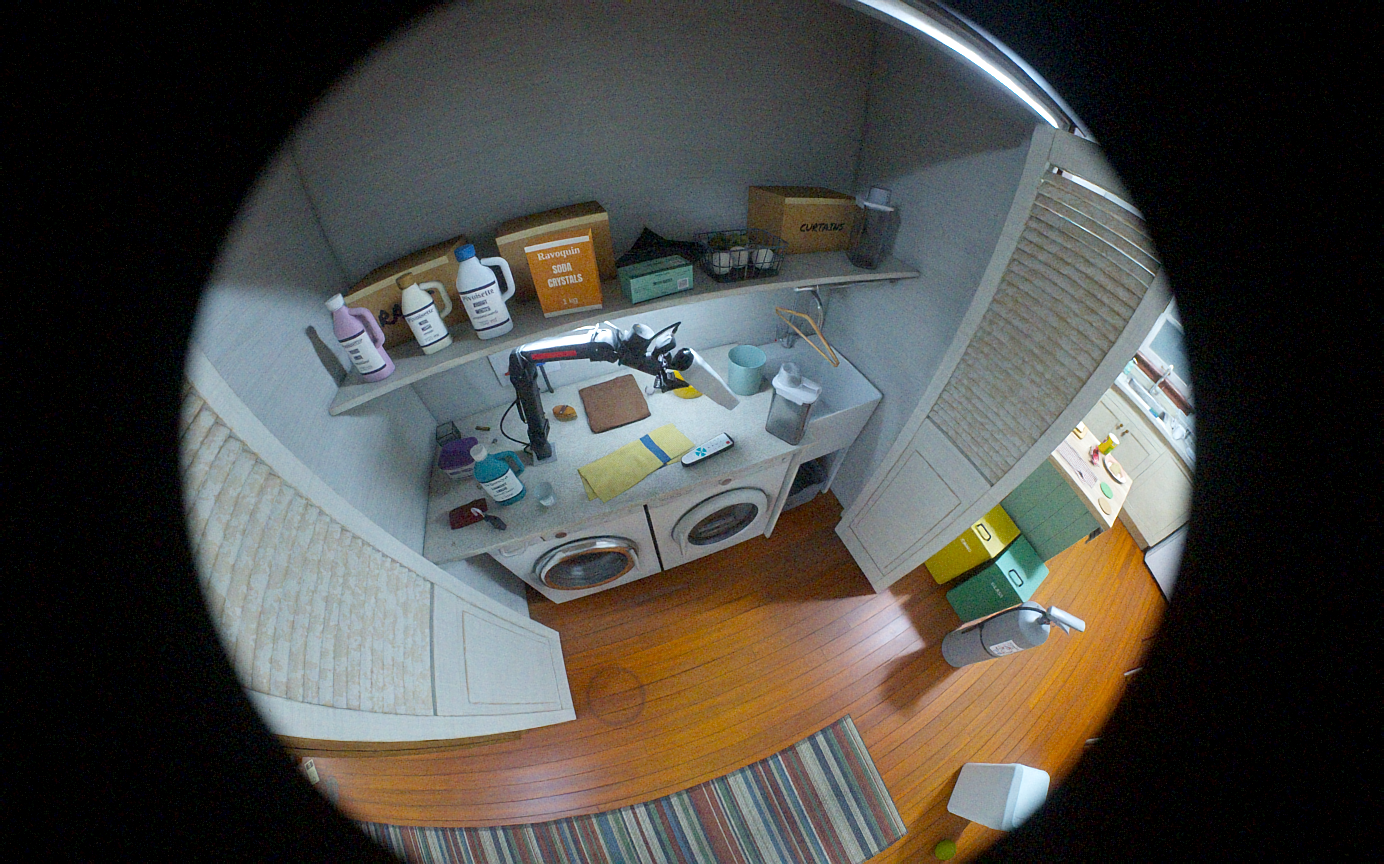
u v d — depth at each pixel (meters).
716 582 1.727
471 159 0.679
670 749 1.191
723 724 1.262
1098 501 0.884
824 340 1.107
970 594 1.363
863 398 1.506
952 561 1.470
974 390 0.849
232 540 0.223
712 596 1.678
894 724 1.166
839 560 1.765
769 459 1.133
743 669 1.429
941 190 0.789
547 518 0.997
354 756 0.382
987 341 0.755
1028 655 1.221
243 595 0.213
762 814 0.967
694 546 1.524
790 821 0.931
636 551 1.377
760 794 1.032
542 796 1.008
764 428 1.213
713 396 0.952
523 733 1.163
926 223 0.904
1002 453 0.803
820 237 1.019
